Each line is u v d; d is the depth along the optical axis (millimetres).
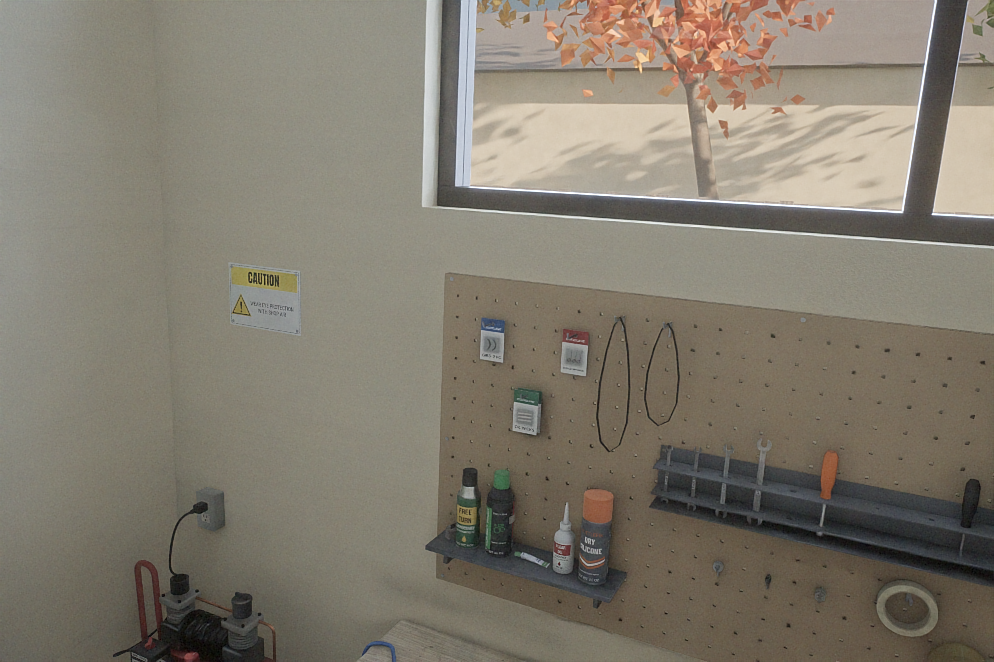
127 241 2142
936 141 1419
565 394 1743
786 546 1583
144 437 2285
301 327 2079
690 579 1689
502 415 1825
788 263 1505
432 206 1886
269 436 2203
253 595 2352
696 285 1591
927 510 1450
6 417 1899
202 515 2322
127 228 2136
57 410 2020
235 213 2110
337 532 2153
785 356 1517
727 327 1557
